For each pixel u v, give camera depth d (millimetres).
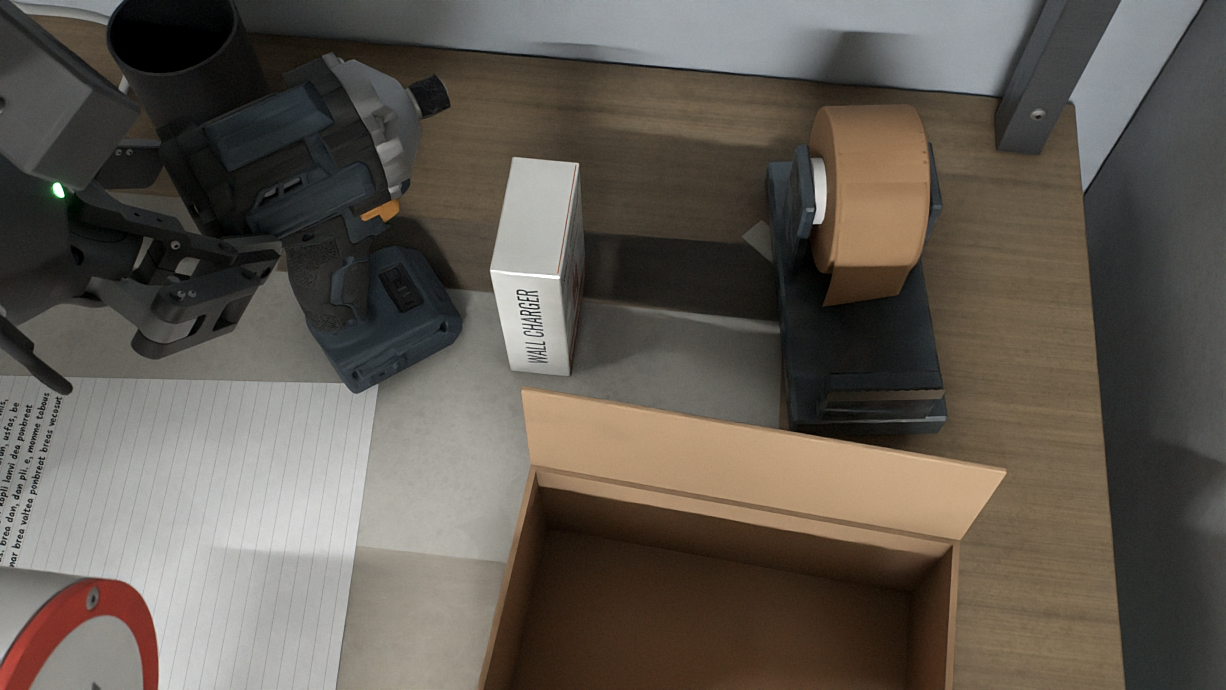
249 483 611
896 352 619
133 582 586
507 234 553
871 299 634
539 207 561
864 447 449
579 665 562
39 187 364
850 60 723
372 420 627
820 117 602
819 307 632
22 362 319
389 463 616
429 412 630
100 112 301
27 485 611
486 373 641
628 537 584
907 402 579
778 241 653
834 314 630
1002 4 667
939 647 497
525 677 560
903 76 731
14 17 299
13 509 604
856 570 561
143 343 397
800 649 565
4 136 294
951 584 495
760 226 686
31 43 295
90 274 388
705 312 658
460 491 608
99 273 391
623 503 538
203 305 407
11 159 294
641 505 536
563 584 581
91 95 294
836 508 499
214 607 579
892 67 725
